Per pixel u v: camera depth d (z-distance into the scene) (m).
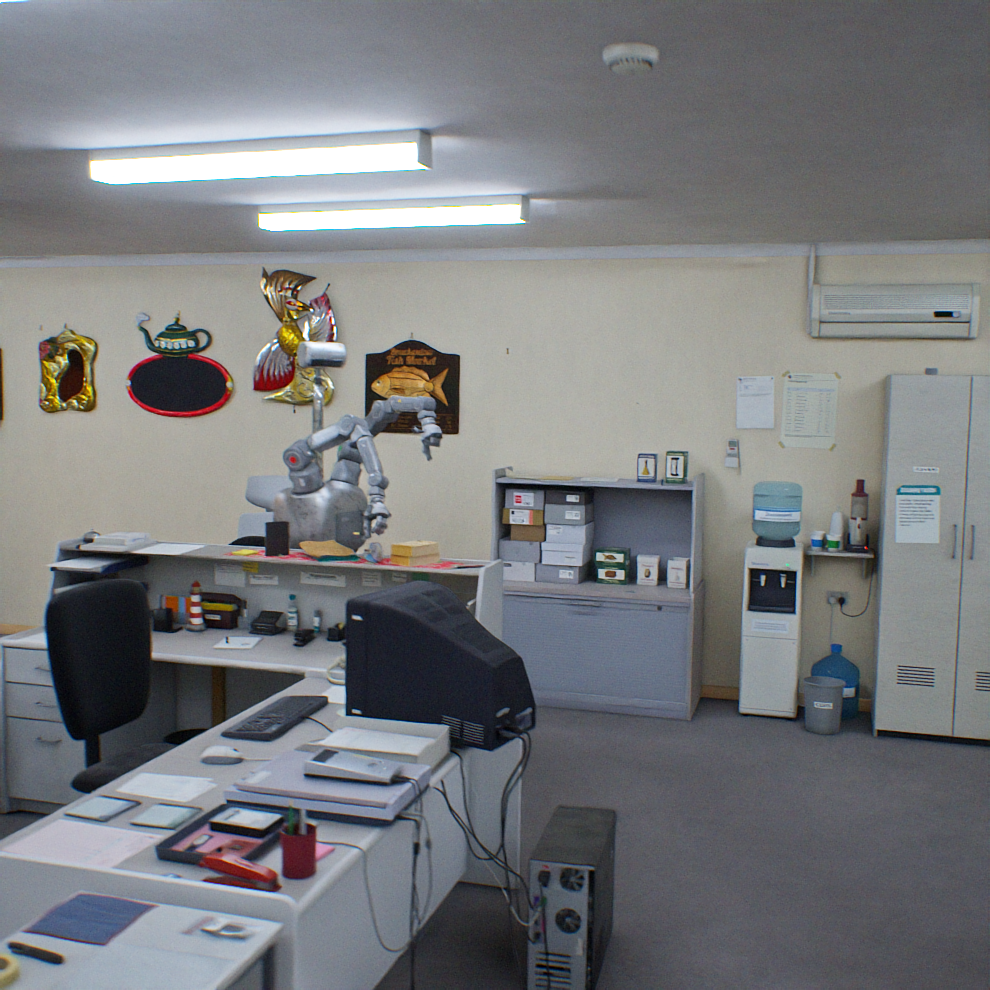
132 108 3.580
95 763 4.121
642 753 5.787
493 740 3.418
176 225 6.220
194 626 4.968
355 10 2.610
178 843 2.732
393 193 5.069
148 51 2.961
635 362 6.850
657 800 5.126
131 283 7.762
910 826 4.869
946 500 5.919
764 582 6.493
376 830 2.854
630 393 6.873
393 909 3.495
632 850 4.563
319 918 2.974
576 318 6.929
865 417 6.510
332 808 2.897
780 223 5.762
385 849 3.408
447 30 2.744
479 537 7.213
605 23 2.671
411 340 7.208
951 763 5.714
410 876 3.629
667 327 6.781
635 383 6.860
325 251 7.278
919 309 6.201
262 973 2.339
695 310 6.727
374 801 2.865
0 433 8.154
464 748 3.520
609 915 3.759
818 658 6.690
